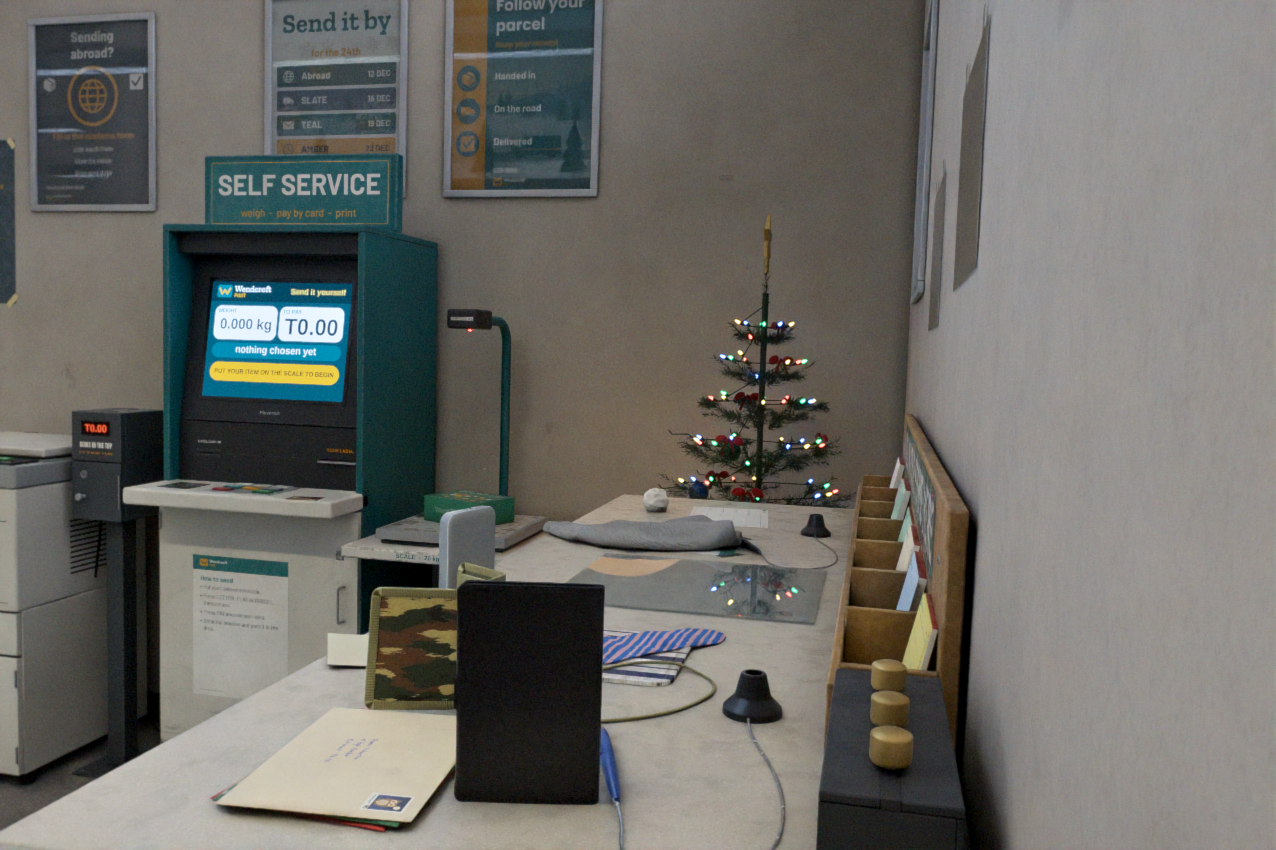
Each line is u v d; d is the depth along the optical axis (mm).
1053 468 451
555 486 3130
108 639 3107
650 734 830
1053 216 484
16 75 3483
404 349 2955
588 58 3016
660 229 3001
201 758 757
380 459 2844
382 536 2681
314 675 951
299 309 2857
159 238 3395
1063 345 441
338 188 2905
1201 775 236
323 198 2918
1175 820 254
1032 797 464
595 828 665
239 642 2849
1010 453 596
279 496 2662
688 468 3029
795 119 2889
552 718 693
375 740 779
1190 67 272
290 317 2861
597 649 691
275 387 2852
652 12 2963
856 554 1329
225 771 735
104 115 3412
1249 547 213
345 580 2760
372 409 2785
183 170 3357
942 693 717
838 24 2845
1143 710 288
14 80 3486
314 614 2789
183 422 2914
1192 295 261
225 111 3307
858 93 2845
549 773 696
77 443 3003
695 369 3004
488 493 3183
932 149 1875
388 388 2870
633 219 3017
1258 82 221
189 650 2890
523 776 696
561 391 3105
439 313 3181
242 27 3272
